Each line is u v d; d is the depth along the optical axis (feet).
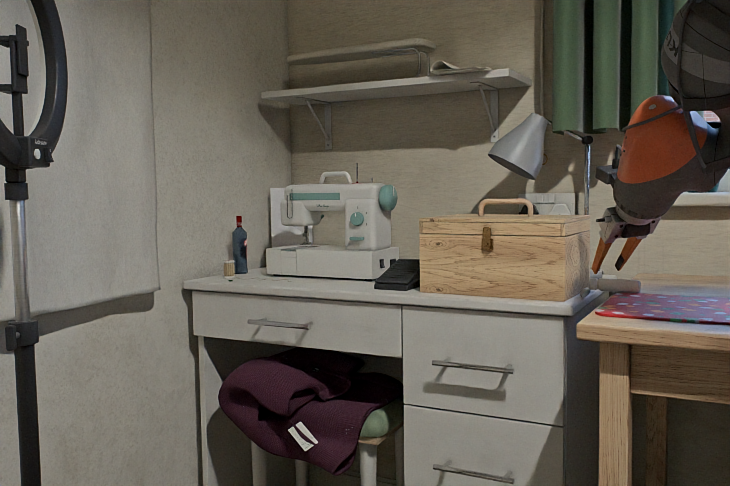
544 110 6.021
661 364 3.573
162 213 5.694
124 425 5.393
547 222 4.490
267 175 6.925
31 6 3.238
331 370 5.807
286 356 5.974
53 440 4.841
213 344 5.996
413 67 6.558
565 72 5.345
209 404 5.968
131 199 5.207
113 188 5.061
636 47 5.120
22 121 3.020
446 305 4.729
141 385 5.536
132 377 5.452
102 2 4.958
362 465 5.427
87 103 4.848
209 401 5.967
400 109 6.651
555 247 4.475
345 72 6.898
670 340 3.413
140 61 5.230
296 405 5.355
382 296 4.952
